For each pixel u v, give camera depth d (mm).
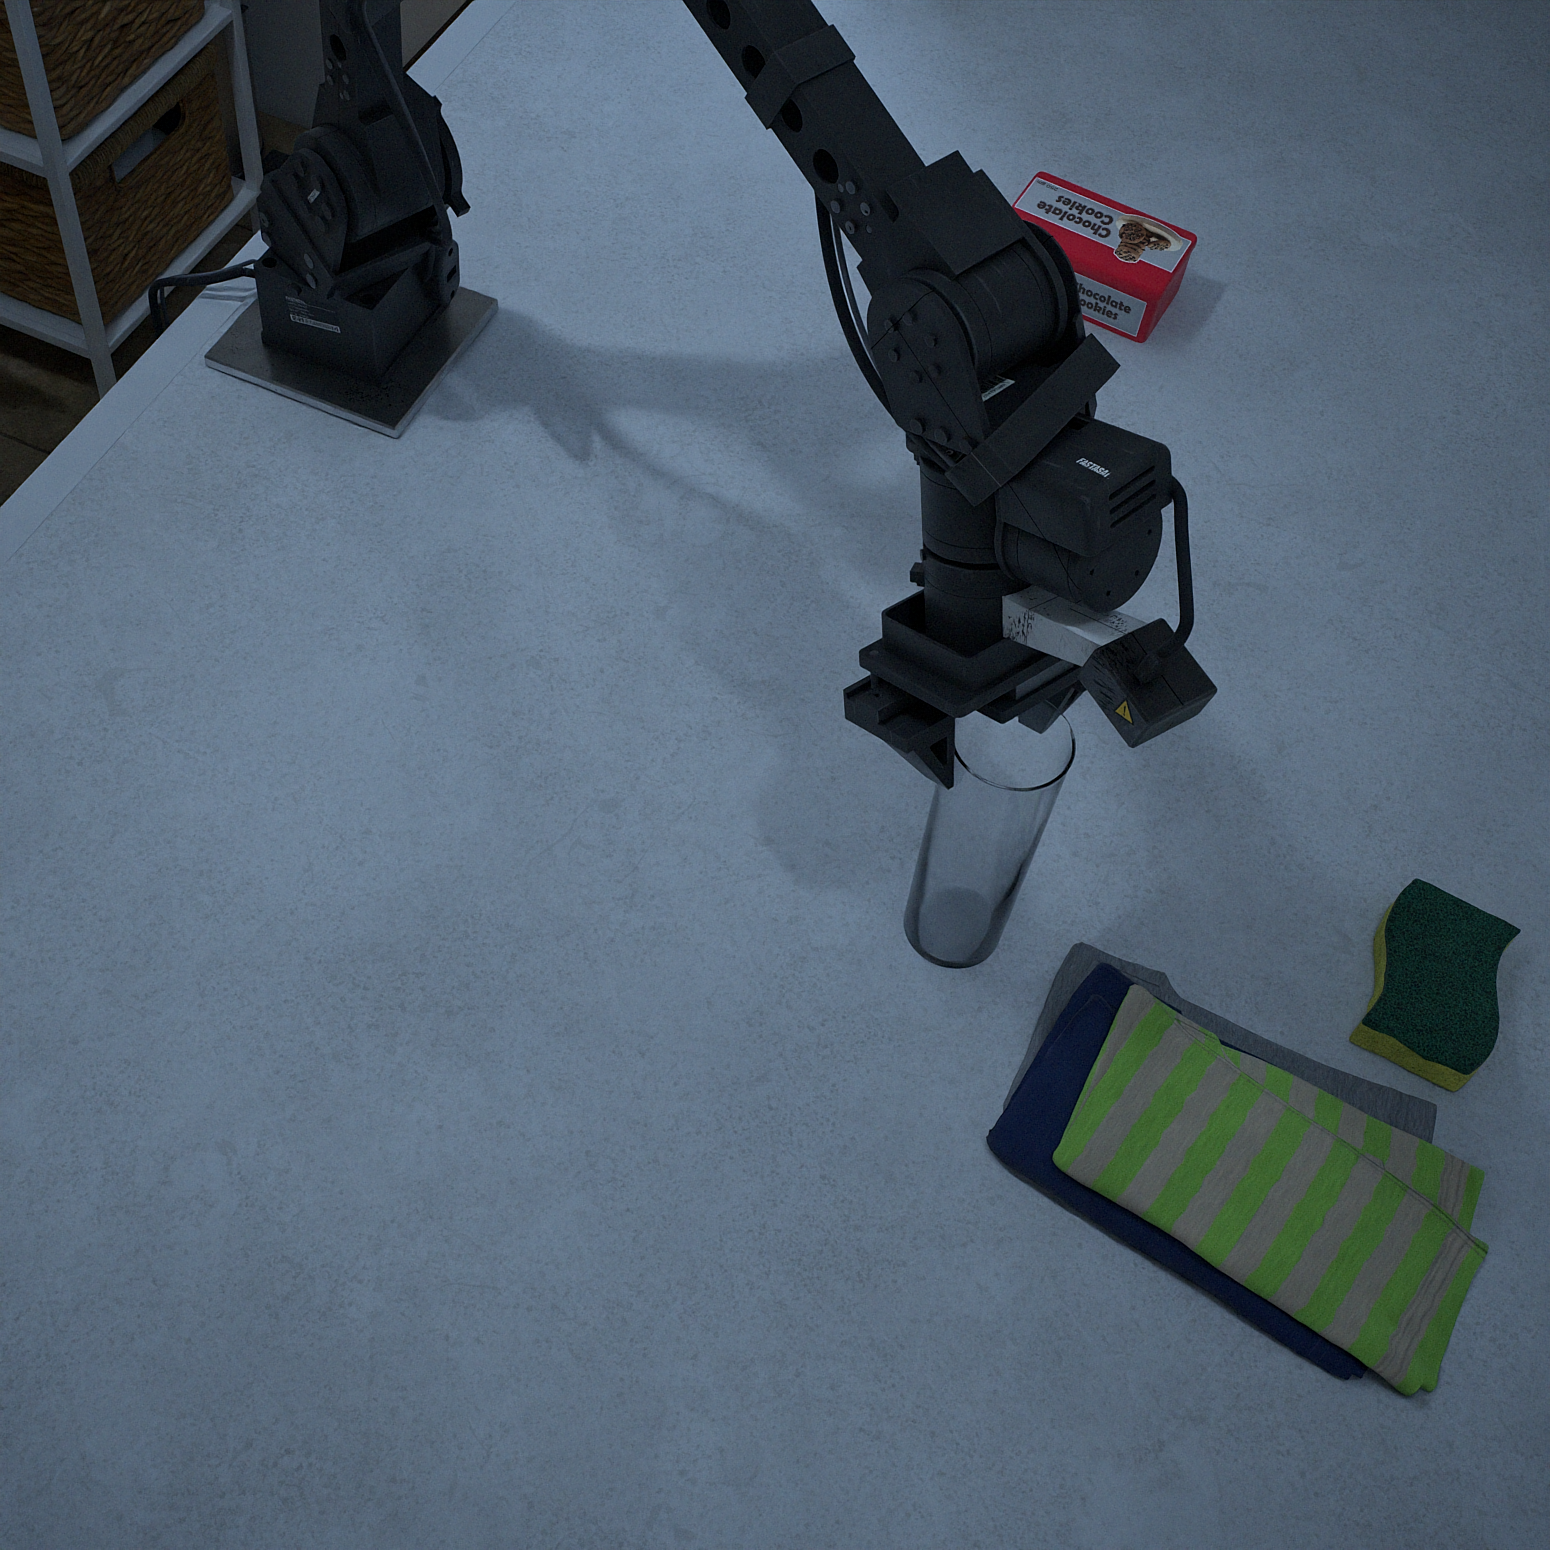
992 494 893
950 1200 1032
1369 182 1567
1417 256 1519
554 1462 935
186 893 1092
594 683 1204
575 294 1401
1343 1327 990
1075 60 1622
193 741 1150
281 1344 954
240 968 1069
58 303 2344
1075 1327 999
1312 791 1211
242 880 1100
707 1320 982
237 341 1327
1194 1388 987
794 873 1139
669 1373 965
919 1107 1061
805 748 1191
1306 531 1338
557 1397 953
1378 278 1499
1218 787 1205
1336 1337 989
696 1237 1006
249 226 2638
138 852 1104
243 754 1149
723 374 1369
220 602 1211
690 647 1227
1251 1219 1009
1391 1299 1008
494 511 1276
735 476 1315
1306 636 1283
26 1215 979
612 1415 951
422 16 2754
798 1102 1056
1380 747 1236
